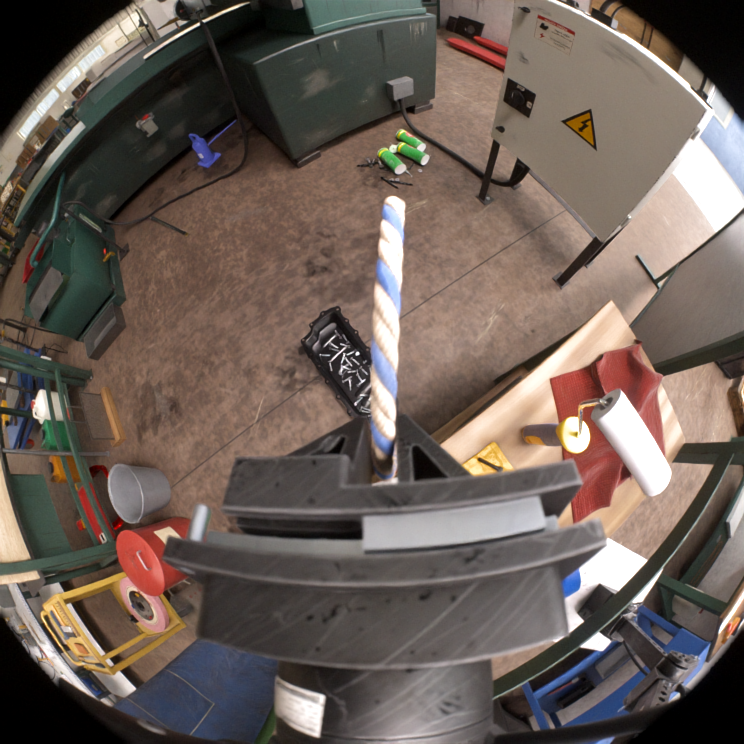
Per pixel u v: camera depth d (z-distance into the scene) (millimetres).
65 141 794
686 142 292
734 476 997
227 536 71
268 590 57
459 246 1387
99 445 1407
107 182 1337
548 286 1323
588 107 511
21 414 1055
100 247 1402
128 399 1426
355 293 1391
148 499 1120
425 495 68
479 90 1590
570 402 459
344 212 1467
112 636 1179
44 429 1042
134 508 1190
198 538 68
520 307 1319
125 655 1143
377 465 127
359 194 1479
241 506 70
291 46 767
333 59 934
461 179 1450
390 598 54
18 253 2120
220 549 61
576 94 505
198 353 1419
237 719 307
